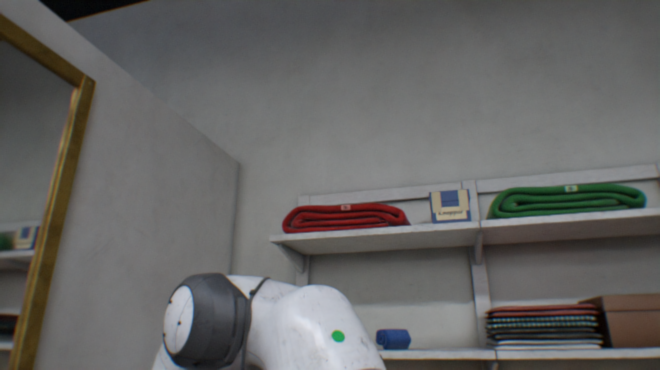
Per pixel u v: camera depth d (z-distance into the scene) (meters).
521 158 1.371
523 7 1.561
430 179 1.432
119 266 0.997
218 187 1.487
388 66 1.635
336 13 1.800
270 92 1.750
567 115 1.377
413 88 1.571
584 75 1.407
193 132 1.365
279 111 1.704
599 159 1.302
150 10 2.156
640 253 1.182
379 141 1.534
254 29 1.901
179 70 1.944
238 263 1.522
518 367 1.171
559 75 1.432
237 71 1.841
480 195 1.367
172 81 1.932
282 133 1.663
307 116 1.658
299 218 1.247
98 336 0.914
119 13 2.221
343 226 1.192
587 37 1.450
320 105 1.659
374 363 0.364
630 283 1.164
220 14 1.998
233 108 1.775
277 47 1.825
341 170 1.536
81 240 0.897
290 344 0.368
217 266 1.428
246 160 1.666
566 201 1.062
